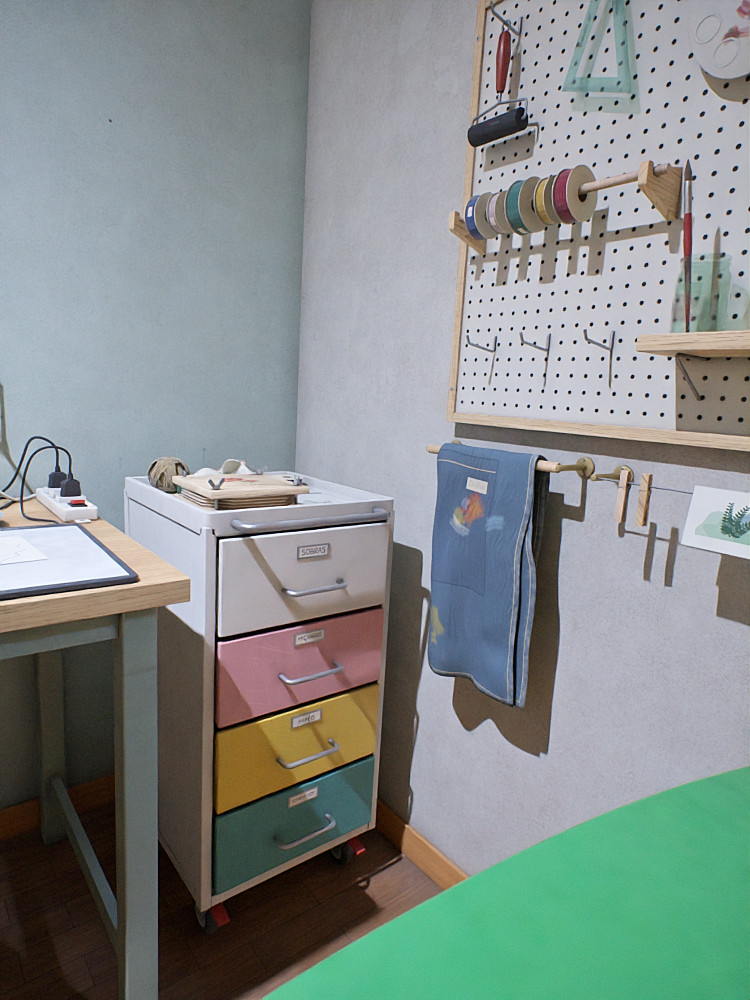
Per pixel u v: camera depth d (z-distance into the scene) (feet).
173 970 3.509
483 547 3.354
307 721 3.671
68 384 4.210
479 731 3.886
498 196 3.065
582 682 3.279
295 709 3.617
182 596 2.589
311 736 3.716
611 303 2.936
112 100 4.087
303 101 4.906
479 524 3.392
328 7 4.647
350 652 3.795
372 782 4.106
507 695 3.307
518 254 3.337
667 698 2.921
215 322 4.767
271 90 4.733
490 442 3.672
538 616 3.476
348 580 3.690
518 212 2.949
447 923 0.701
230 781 3.413
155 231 4.389
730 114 2.488
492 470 3.290
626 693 3.084
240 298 4.858
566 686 3.359
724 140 2.511
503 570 3.265
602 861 0.783
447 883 4.147
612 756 3.167
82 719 4.649
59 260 4.054
